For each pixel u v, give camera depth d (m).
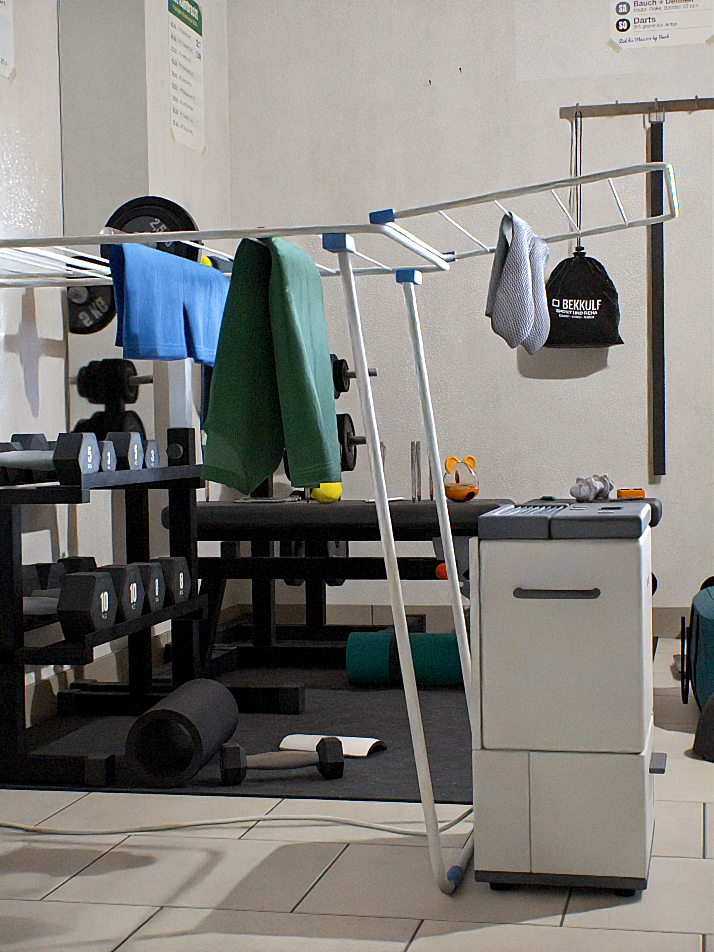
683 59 4.556
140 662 3.447
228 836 2.441
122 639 3.925
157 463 3.245
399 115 4.736
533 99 4.650
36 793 2.758
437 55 4.706
